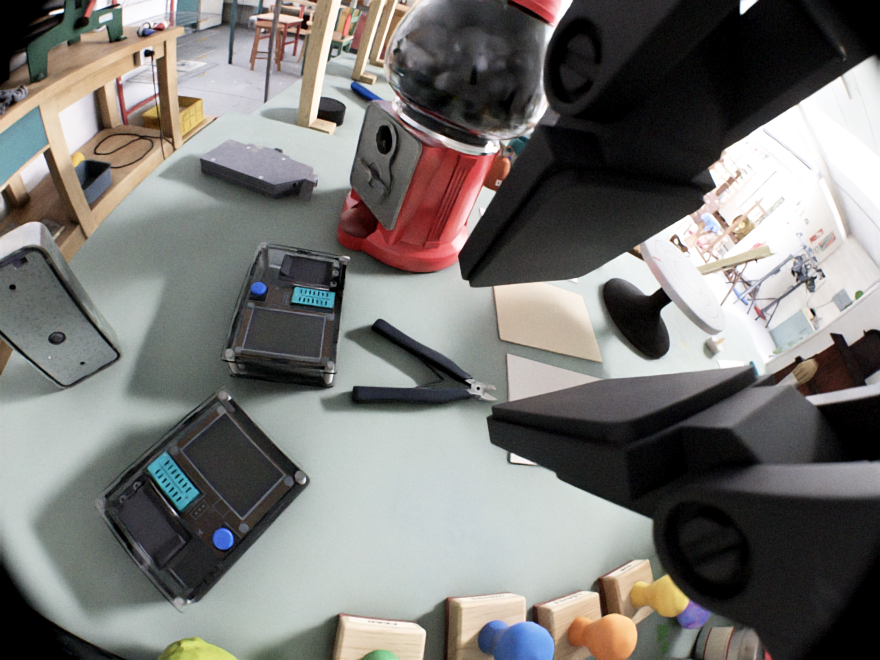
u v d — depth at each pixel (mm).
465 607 149
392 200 258
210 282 225
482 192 476
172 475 127
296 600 135
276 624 122
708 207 5763
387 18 728
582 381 322
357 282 284
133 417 150
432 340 280
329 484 183
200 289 218
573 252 53
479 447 239
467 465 226
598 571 207
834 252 3355
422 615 154
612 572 206
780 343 4029
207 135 321
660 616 192
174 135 1159
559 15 165
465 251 60
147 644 79
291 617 128
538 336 334
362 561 163
